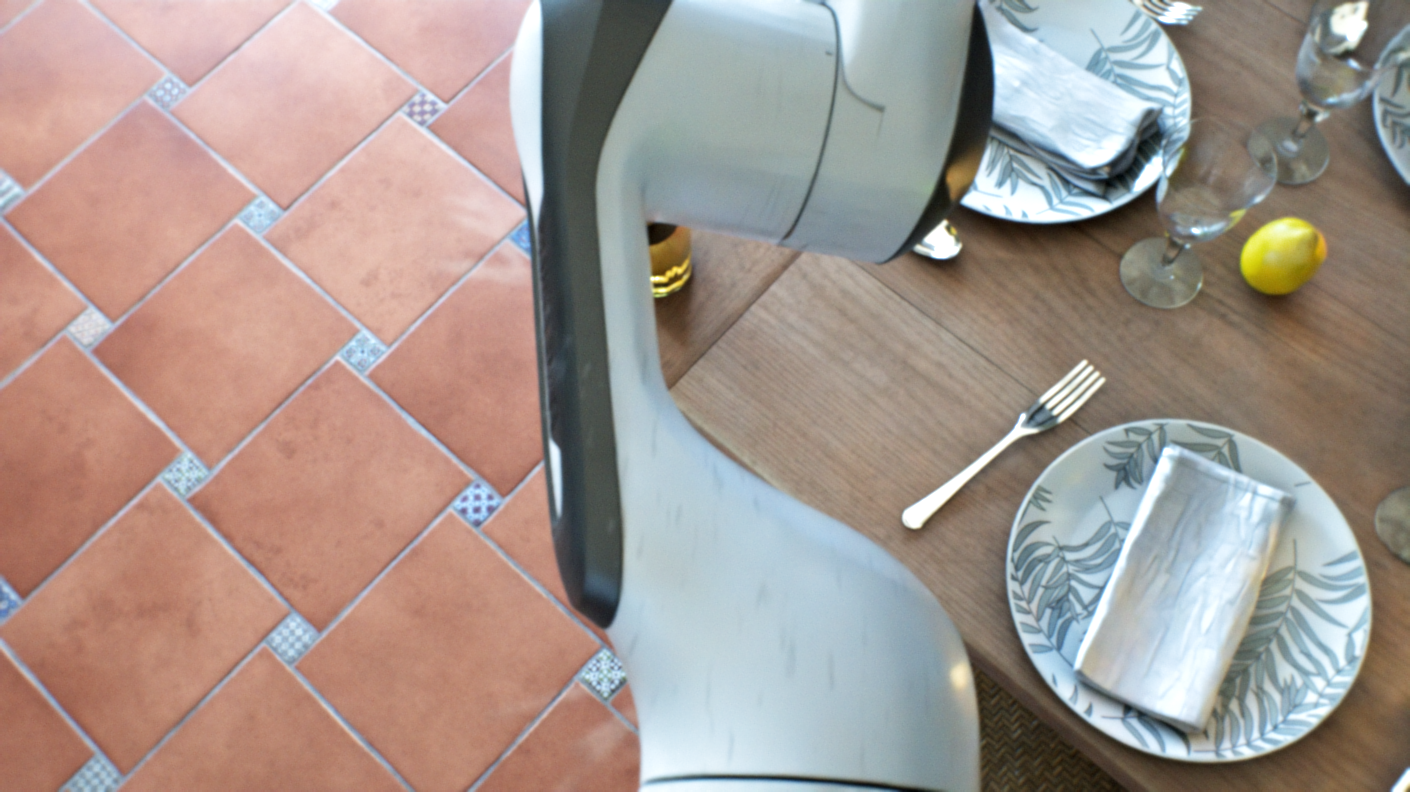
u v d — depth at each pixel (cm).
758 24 47.7
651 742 41.3
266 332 204.6
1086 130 115.5
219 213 213.7
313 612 186.7
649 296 45.1
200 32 228.3
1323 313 109.8
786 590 40.0
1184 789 96.4
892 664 39.5
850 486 107.2
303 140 217.9
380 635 184.6
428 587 186.8
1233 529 101.5
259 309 206.3
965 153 49.8
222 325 205.7
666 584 40.6
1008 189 115.5
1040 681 100.1
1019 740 128.3
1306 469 104.8
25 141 222.3
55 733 182.9
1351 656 97.0
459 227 209.2
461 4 226.2
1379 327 109.0
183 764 179.8
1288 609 100.0
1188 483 103.1
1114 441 104.8
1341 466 104.7
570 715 178.3
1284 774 96.2
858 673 39.0
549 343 44.7
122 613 188.8
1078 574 102.3
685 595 40.3
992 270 113.7
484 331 201.7
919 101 48.1
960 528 105.2
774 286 114.8
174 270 210.3
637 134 46.3
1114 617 99.3
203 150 218.7
